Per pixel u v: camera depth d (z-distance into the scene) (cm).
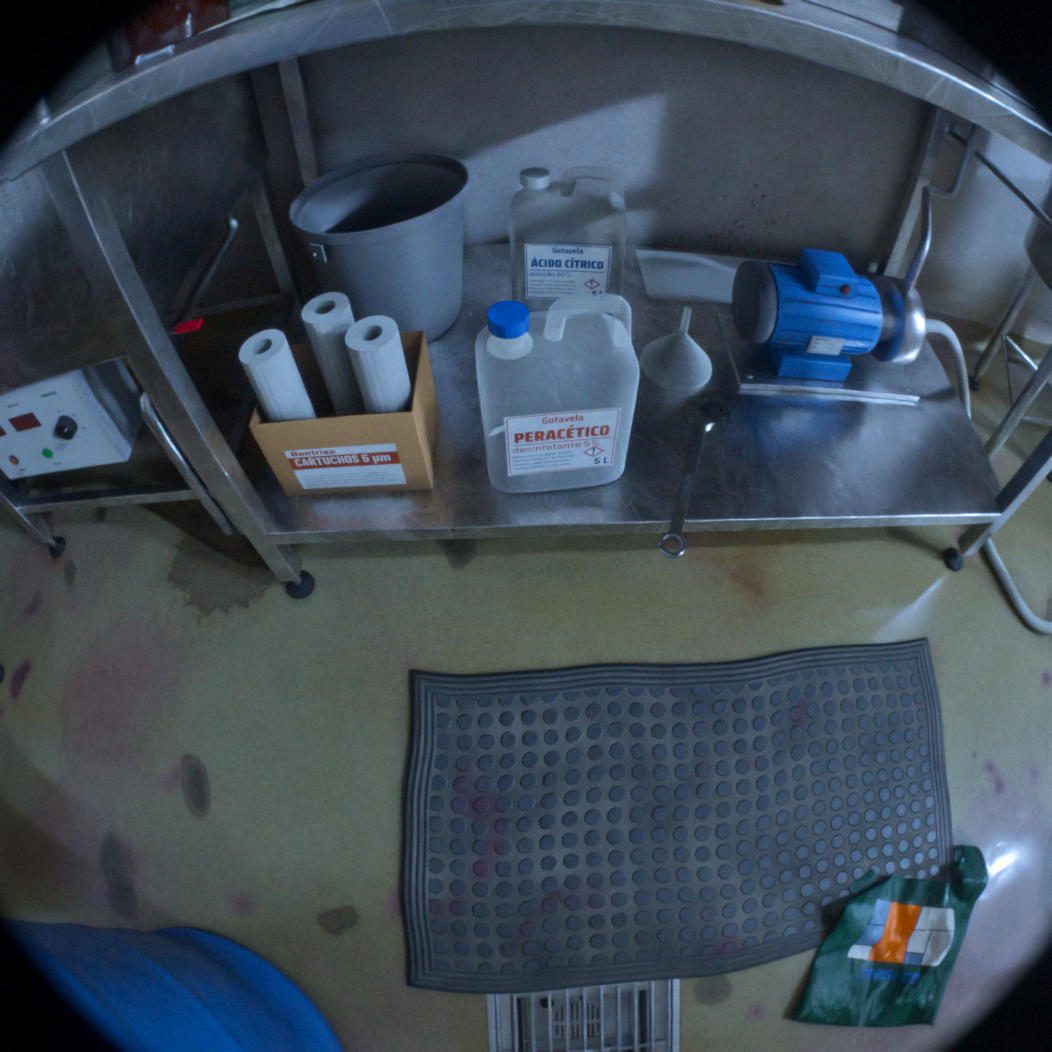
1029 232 74.4
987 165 71.3
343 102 85.1
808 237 112.9
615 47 78.1
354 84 82.0
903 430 90.8
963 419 92.9
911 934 65.0
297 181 99.3
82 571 101.2
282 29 24.3
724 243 116.9
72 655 91.8
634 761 84.6
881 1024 56.7
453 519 82.5
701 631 95.1
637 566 101.1
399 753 85.9
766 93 83.2
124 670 91.0
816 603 96.9
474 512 83.0
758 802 80.4
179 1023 35.3
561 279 94.8
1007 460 113.5
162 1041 30.1
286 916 71.9
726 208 108.8
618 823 80.0
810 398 93.8
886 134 85.2
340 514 83.1
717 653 93.2
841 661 91.0
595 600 98.2
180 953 51.5
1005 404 123.4
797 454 87.7
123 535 105.4
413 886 75.3
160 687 89.8
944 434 90.8
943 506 83.0
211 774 82.8
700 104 87.6
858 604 96.5
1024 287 94.0
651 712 88.3
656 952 69.6
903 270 116.6
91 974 31.4
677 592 98.6
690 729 86.8
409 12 25.0
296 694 90.3
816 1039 58.5
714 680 90.5
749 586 98.9
